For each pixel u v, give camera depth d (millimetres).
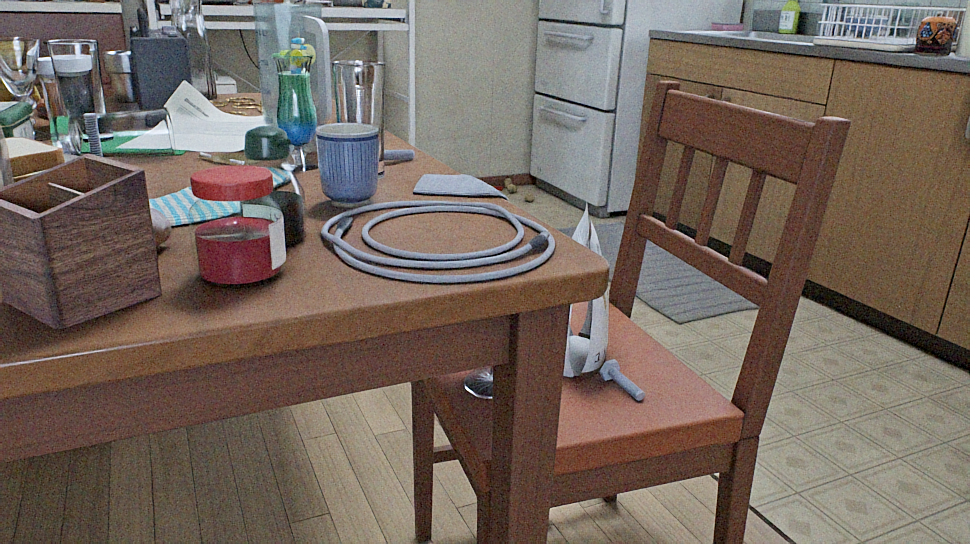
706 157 2688
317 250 659
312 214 762
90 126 891
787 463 1546
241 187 547
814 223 859
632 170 3150
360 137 754
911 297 2015
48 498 1372
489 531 862
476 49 3347
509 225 747
